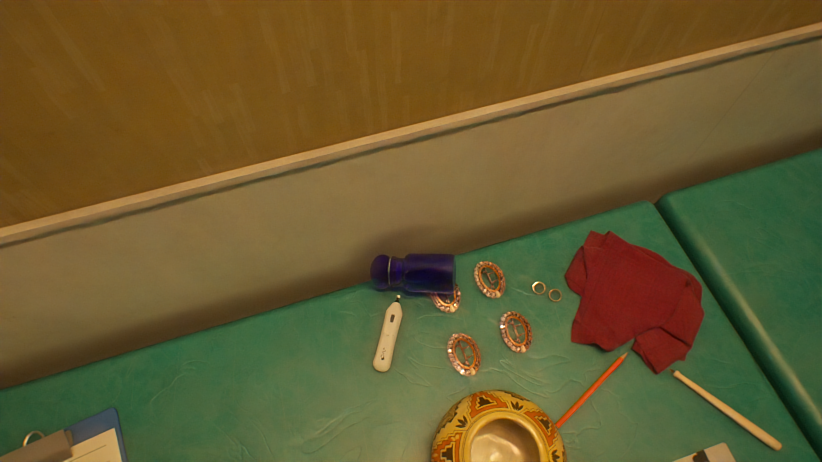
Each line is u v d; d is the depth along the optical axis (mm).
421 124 620
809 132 1009
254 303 880
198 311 840
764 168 977
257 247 730
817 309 839
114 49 419
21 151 475
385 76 539
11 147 468
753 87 787
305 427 750
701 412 763
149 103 475
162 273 710
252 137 554
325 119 565
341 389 776
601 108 704
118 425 749
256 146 567
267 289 851
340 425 751
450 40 525
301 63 490
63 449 726
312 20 454
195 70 460
